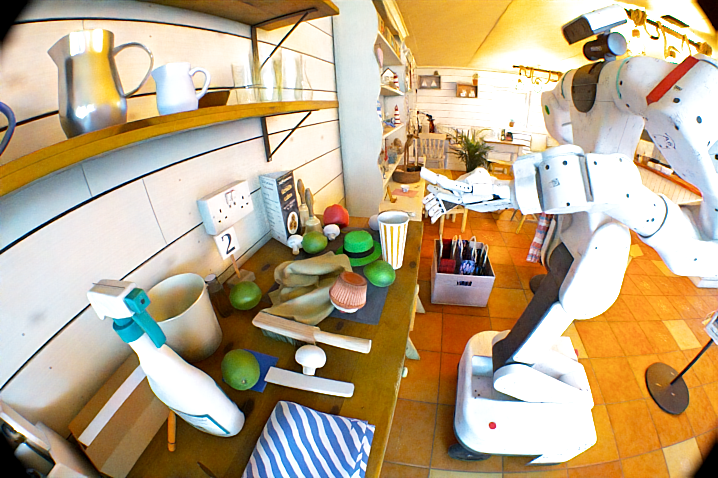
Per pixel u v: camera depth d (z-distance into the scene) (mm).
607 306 425
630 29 977
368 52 1046
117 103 182
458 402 826
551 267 571
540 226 1544
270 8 438
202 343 371
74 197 236
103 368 272
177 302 420
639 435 587
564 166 288
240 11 417
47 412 150
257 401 322
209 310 389
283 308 466
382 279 516
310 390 339
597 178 256
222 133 540
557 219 577
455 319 1560
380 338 432
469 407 719
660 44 915
